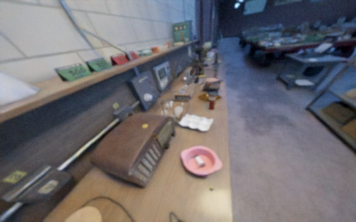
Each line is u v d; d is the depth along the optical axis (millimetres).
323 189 933
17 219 313
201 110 771
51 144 363
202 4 3729
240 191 995
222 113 713
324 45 1954
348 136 1206
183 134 605
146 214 345
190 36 1676
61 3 516
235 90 2618
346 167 1043
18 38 417
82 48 613
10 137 287
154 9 1198
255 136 1465
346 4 13225
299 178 1019
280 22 15710
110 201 386
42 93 309
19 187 298
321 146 1240
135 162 327
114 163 331
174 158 492
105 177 460
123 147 357
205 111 755
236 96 2383
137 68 710
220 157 468
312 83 2142
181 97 914
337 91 1392
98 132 511
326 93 2055
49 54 499
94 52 674
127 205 370
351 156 1116
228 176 404
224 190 370
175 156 499
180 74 1543
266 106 1964
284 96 2150
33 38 450
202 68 1340
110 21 748
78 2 575
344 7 13413
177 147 539
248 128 1595
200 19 4024
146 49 757
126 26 875
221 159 460
